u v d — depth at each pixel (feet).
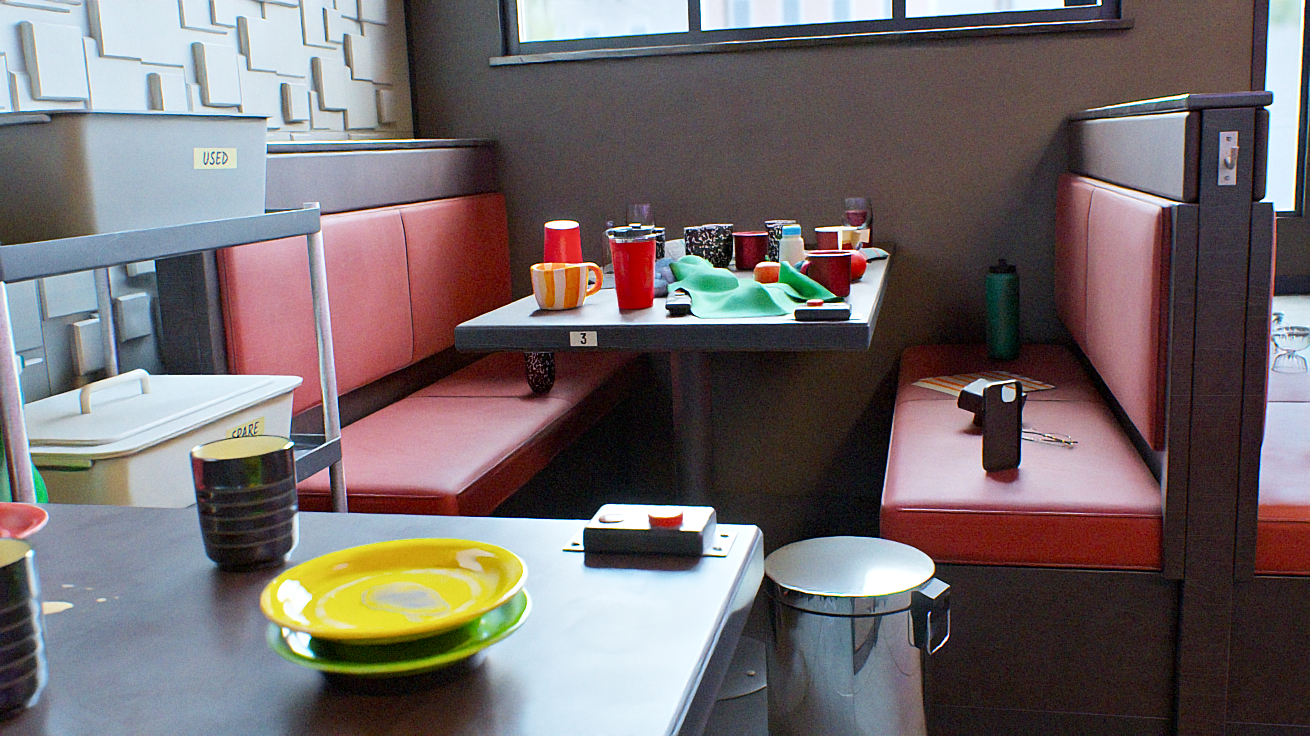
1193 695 6.019
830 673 5.432
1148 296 5.936
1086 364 9.667
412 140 9.624
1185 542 5.893
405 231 9.243
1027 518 6.094
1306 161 22.985
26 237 4.980
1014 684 6.317
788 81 10.755
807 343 6.249
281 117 9.262
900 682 5.455
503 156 11.482
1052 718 6.301
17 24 6.562
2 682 2.043
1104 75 10.158
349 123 10.282
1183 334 5.707
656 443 11.684
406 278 9.253
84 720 2.068
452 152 10.432
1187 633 5.968
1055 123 10.318
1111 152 7.823
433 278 9.743
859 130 10.697
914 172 10.659
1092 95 10.209
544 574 2.694
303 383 7.723
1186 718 6.049
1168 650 6.103
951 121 10.507
